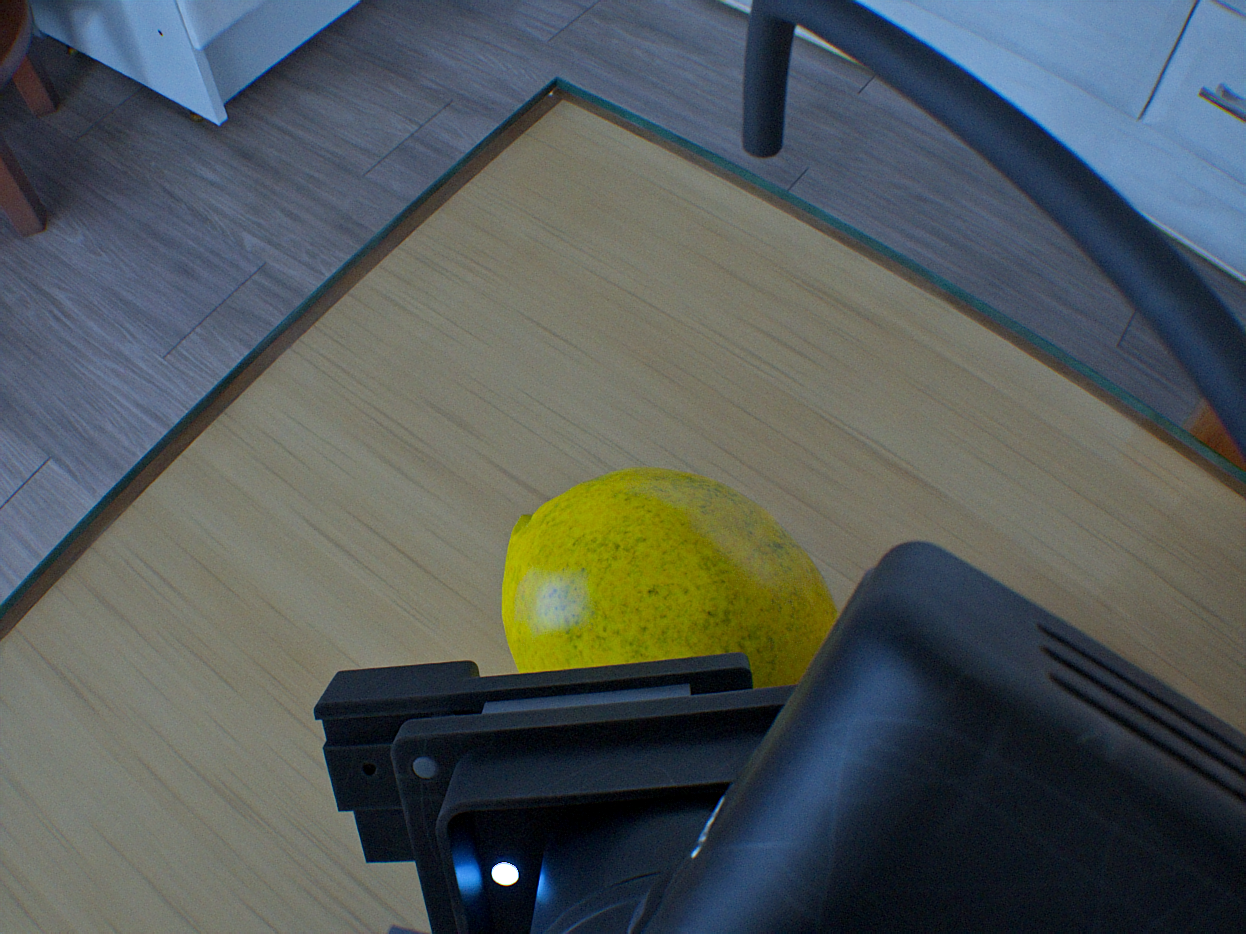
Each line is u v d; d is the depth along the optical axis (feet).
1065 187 0.188
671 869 0.389
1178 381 3.792
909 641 0.197
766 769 0.224
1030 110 4.210
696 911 0.226
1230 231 3.869
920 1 4.028
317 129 4.716
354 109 4.759
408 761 0.631
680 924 0.230
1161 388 3.783
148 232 4.509
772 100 0.320
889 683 0.196
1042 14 3.649
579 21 4.949
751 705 0.592
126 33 4.563
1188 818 0.170
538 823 0.631
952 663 0.190
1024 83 4.124
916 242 4.177
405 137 4.641
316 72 4.913
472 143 4.590
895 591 0.216
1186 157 3.782
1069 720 0.182
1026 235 4.167
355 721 0.703
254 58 4.732
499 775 0.588
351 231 4.401
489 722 0.627
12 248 4.556
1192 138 3.555
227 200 4.553
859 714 0.200
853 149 4.438
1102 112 3.939
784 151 4.452
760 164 4.422
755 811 0.220
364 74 4.873
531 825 0.633
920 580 0.228
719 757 0.566
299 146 4.673
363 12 5.112
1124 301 3.984
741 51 4.778
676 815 0.534
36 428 4.075
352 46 4.985
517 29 4.950
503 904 0.653
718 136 4.515
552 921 0.511
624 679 0.656
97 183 4.694
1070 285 4.035
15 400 4.150
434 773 0.631
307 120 4.752
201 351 4.175
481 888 0.639
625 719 0.603
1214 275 4.023
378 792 0.705
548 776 0.578
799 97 4.609
